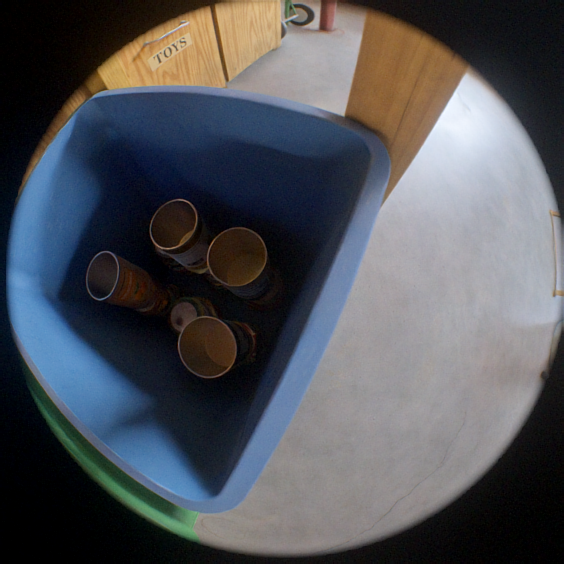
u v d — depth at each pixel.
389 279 0.614
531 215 0.674
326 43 0.888
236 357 0.298
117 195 0.355
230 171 0.277
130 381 0.223
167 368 0.321
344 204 0.220
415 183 0.678
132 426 0.152
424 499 0.455
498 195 0.684
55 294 0.270
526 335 0.567
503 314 0.587
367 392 0.554
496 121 0.809
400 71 0.102
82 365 0.183
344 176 0.204
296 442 0.527
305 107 0.163
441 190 0.676
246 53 0.700
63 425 0.125
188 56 0.484
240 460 0.112
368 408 0.545
